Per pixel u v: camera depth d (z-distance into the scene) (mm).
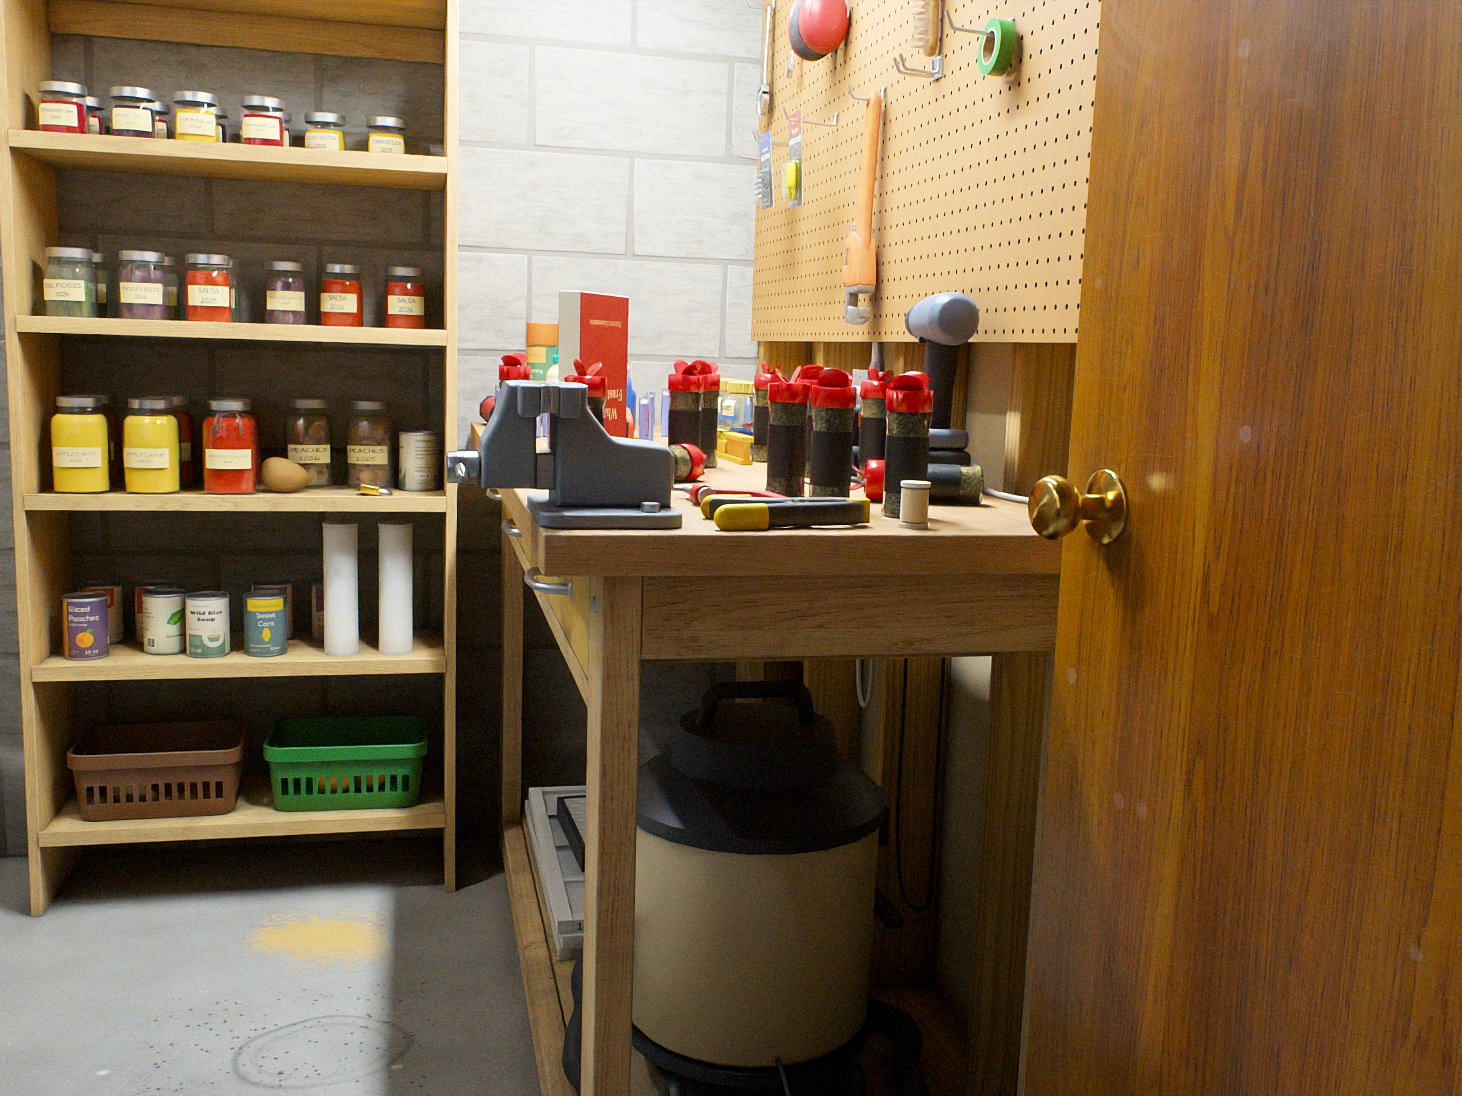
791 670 2889
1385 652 839
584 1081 1342
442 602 2731
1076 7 1379
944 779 2091
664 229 2720
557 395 1156
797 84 2392
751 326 2722
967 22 1653
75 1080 1848
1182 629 1026
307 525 2649
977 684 1968
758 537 1176
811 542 1188
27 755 2312
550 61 2621
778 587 1250
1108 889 1122
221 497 2317
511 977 2190
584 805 2428
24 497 2245
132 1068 1883
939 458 1568
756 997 1586
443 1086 1864
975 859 1975
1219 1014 993
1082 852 1157
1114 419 1104
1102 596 1124
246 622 2442
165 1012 2041
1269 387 933
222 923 2354
